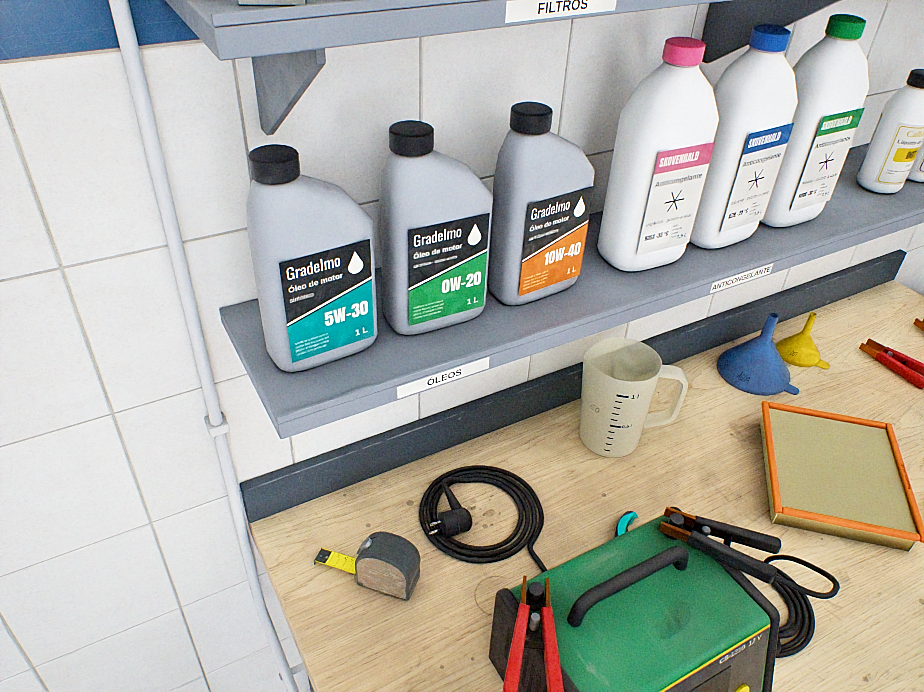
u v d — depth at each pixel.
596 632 0.775
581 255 0.874
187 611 1.117
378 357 0.787
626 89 0.968
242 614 1.187
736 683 0.806
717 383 1.333
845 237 1.035
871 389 1.337
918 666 0.920
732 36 0.936
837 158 1.005
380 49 0.771
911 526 1.047
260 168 0.629
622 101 0.976
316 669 0.885
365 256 0.718
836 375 1.365
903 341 1.457
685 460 1.180
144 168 0.720
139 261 0.770
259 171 0.631
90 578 0.983
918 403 1.312
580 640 0.767
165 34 0.663
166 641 1.132
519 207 0.784
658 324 1.312
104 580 0.998
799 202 1.020
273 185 0.641
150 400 0.873
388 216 0.731
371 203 0.873
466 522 1.032
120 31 0.623
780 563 1.032
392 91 0.804
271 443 1.008
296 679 1.377
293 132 0.774
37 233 0.704
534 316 0.857
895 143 1.099
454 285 0.795
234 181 0.772
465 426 1.169
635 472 1.156
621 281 0.924
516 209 0.786
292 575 0.986
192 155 0.736
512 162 0.763
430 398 1.119
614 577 0.784
